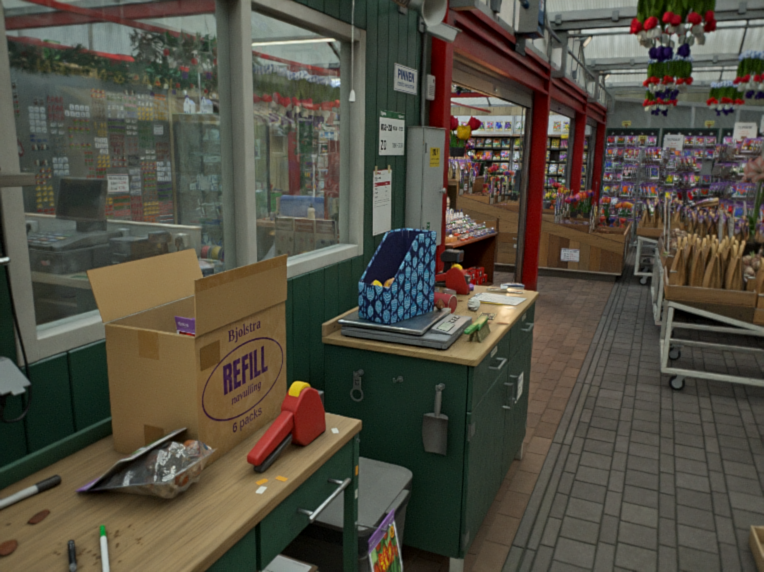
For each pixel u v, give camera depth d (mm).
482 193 8789
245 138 1968
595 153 12360
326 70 6709
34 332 1358
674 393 4105
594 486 2942
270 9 2044
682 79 7080
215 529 1035
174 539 1007
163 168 7572
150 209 7440
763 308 3857
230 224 2050
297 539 1815
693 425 3625
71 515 1067
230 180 2017
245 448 1316
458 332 2226
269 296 1381
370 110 2766
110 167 6853
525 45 5093
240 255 2057
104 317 1242
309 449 1316
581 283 7526
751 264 5144
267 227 5359
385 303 2178
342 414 2295
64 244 2960
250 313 1319
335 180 3484
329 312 2606
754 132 9949
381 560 1465
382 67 2832
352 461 1459
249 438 1361
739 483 2991
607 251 7554
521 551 2453
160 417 1228
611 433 3503
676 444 3385
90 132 6569
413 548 2459
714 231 7137
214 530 1033
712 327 5139
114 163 6890
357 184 2743
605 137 12526
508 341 2531
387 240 2324
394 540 1537
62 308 3500
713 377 4019
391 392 2194
